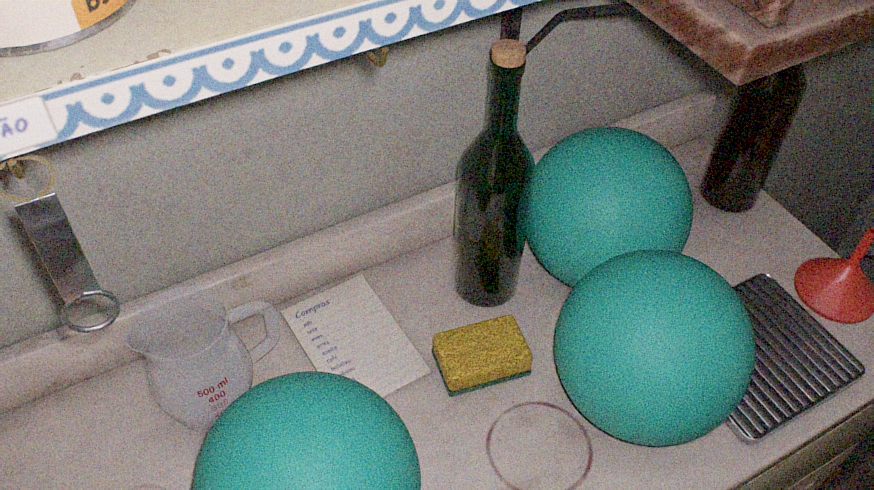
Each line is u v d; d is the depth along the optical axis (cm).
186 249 76.4
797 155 130.1
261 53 36.9
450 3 40.5
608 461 73.4
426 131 82.0
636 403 64.2
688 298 64.2
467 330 79.2
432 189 87.8
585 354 66.4
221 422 58.7
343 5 37.5
